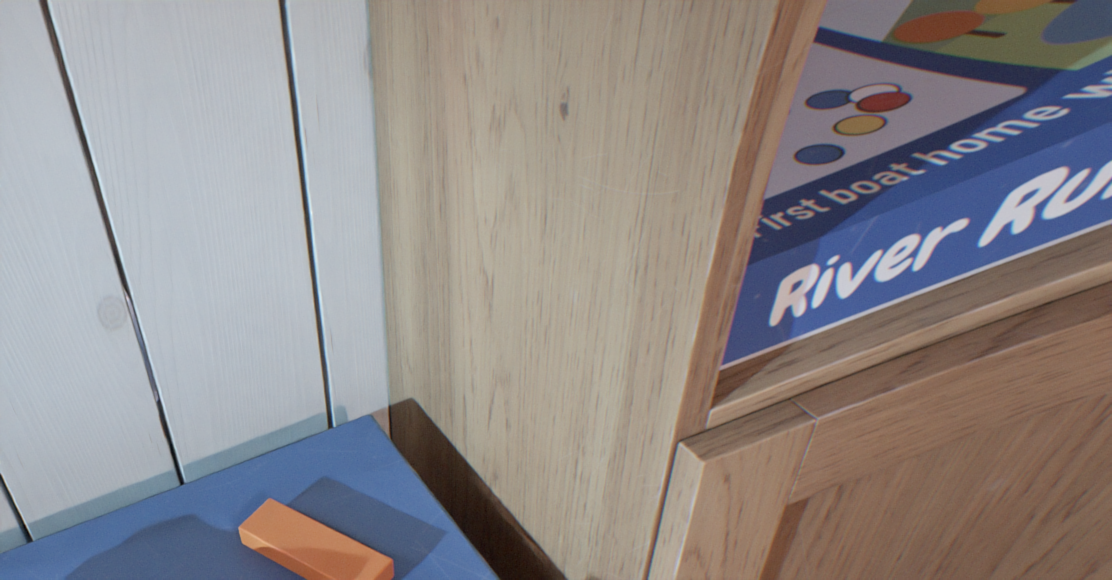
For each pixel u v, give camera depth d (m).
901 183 0.430
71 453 0.756
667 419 0.448
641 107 0.389
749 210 0.371
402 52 0.570
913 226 0.430
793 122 0.481
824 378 0.454
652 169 0.396
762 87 0.336
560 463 0.563
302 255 0.699
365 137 0.654
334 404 0.805
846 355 0.451
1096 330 0.455
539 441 0.579
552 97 0.444
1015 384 0.468
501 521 0.678
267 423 0.796
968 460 0.519
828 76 0.501
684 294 0.405
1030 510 0.573
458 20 0.498
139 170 0.620
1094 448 0.542
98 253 0.651
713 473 0.445
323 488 0.687
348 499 0.674
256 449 0.812
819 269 0.431
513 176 0.500
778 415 0.448
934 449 0.488
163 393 0.743
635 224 0.419
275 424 0.799
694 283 0.396
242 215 0.664
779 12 0.319
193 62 0.587
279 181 0.655
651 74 0.378
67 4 0.545
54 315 0.671
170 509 0.705
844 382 0.454
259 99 0.614
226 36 0.583
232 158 0.634
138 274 0.669
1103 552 0.630
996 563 0.608
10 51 0.553
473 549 0.621
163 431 0.770
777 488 0.470
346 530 0.655
